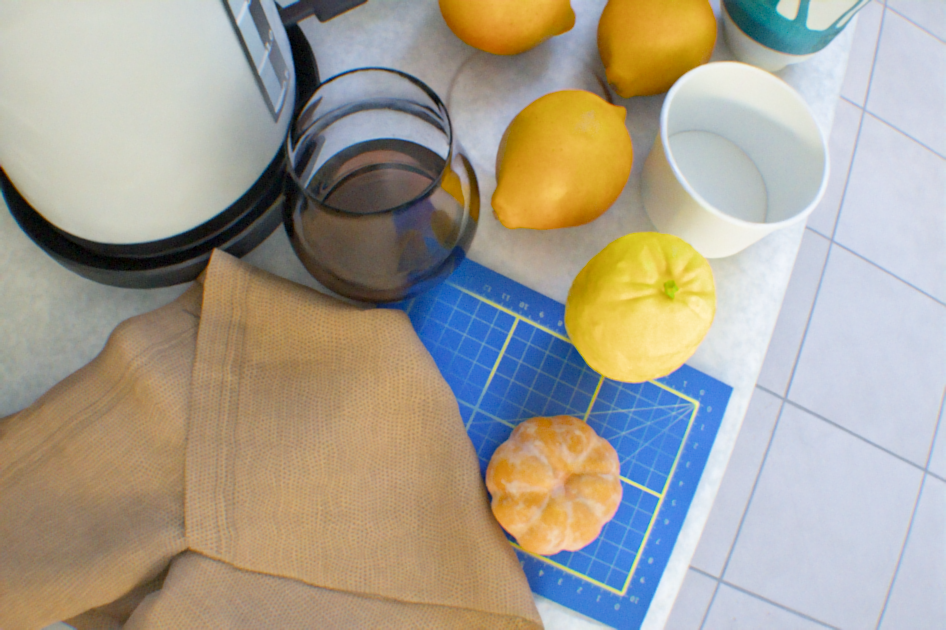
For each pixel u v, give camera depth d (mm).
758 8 390
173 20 250
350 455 348
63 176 289
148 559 311
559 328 387
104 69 244
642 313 301
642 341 305
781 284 410
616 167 358
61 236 367
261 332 357
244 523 327
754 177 419
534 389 377
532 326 386
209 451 330
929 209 1478
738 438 1306
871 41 1590
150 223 335
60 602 305
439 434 355
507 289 390
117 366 337
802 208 361
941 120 1550
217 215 358
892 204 1471
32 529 320
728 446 382
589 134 351
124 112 267
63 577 307
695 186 414
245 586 324
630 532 362
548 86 429
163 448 332
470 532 338
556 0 388
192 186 326
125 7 229
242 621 314
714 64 370
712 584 1232
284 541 336
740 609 1223
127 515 323
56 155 274
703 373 387
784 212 389
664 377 385
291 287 359
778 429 1318
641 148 423
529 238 402
